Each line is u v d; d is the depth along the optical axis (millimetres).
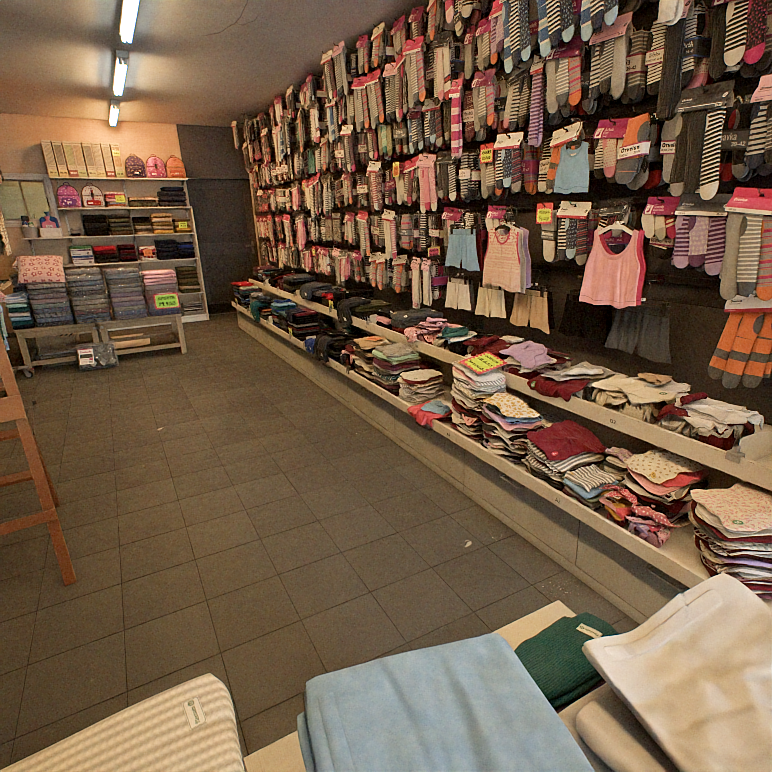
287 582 2178
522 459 2314
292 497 2832
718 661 637
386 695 600
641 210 2373
